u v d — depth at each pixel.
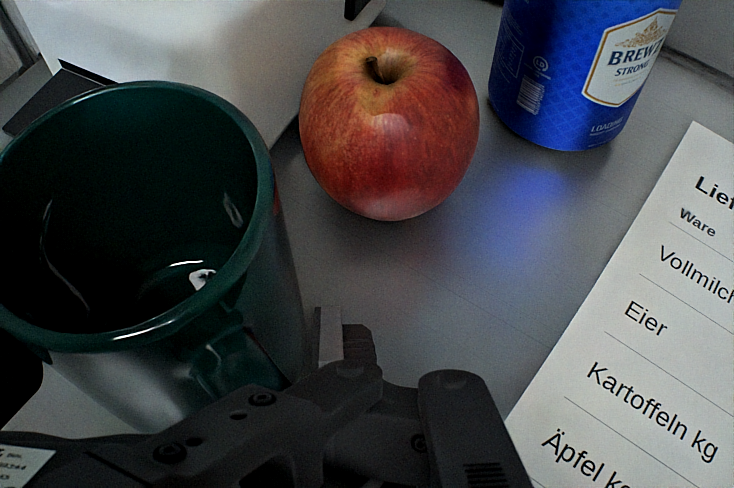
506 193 0.259
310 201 0.257
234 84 0.211
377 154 0.201
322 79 0.207
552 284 0.237
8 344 0.141
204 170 0.191
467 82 0.212
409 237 0.248
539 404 0.211
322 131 0.205
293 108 0.260
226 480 0.079
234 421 0.087
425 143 0.200
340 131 0.201
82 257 0.197
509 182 0.262
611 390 0.213
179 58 0.197
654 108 0.284
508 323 0.229
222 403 0.092
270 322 0.164
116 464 0.071
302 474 0.094
